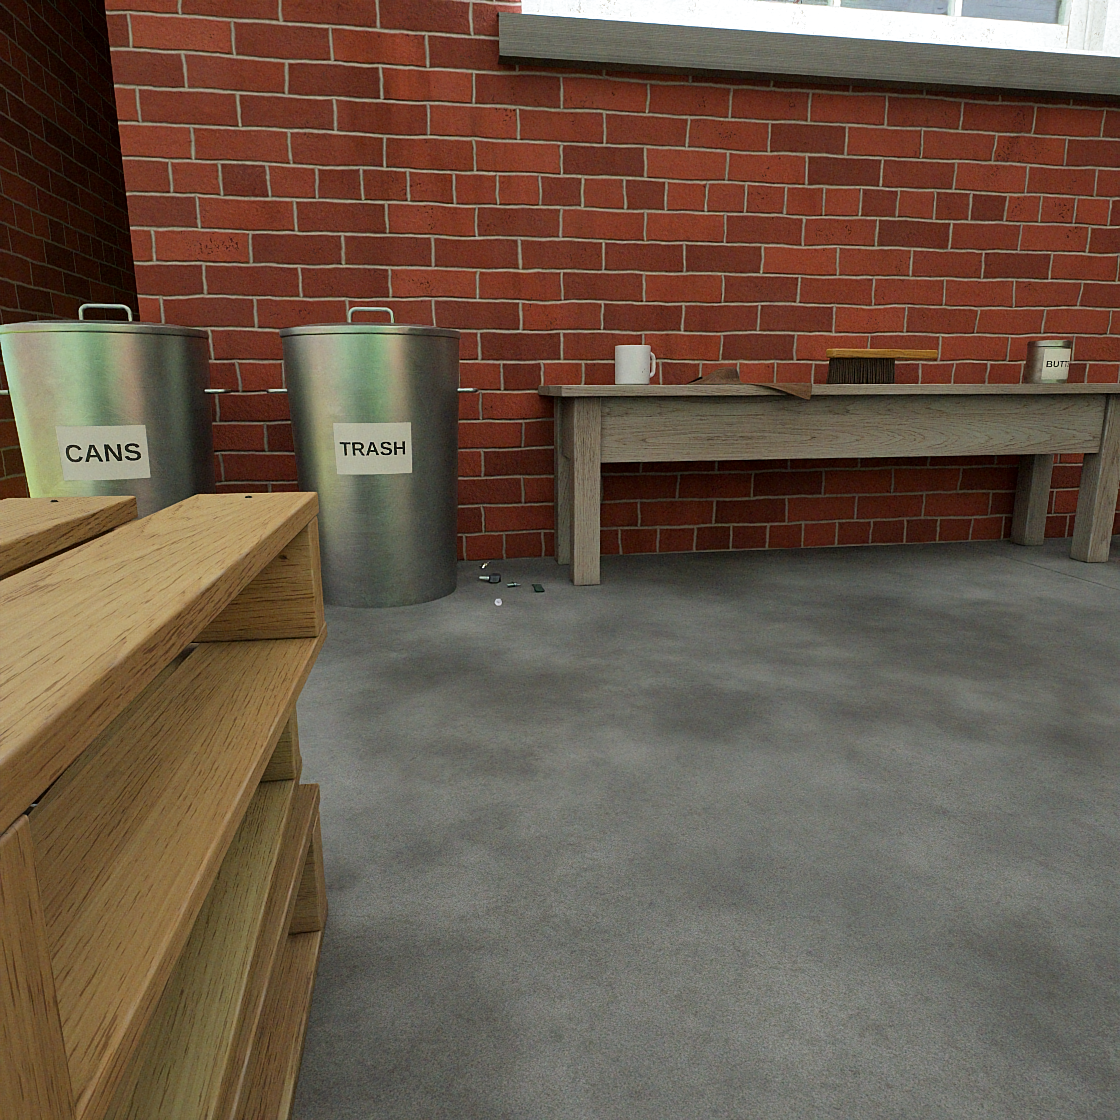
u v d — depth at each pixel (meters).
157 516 0.535
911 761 0.997
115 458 1.537
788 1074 0.545
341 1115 0.516
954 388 1.889
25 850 0.196
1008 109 2.136
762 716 1.134
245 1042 0.418
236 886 0.524
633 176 2.012
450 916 0.709
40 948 0.201
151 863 0.335
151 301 1.889
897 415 1.929
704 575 1.974
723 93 2.006
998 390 1.909
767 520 2.269
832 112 2.061
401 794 0.921
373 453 1.610
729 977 0.635
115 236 2.976
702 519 2.236
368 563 1.667
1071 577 1.940
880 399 1.913
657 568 2.051
